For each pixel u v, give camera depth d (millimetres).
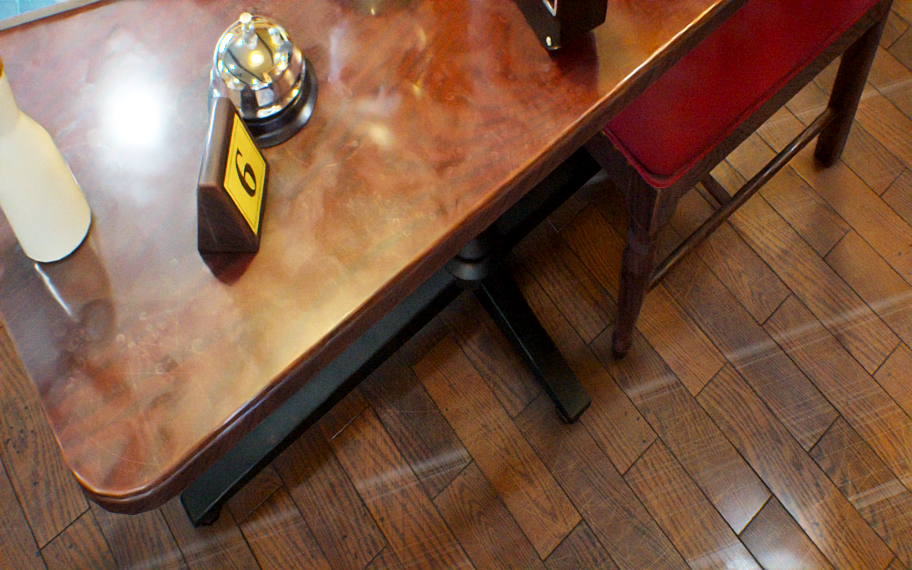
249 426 555
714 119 998
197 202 552
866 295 1328
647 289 1148
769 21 1017
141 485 517
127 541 1167
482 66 661
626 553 1156
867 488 1194
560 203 1369
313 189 611
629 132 996
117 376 548
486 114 640
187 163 622
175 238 593
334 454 1220
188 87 653
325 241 592
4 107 509
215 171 544
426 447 1223
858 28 1141
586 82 653
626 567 1148
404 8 688
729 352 1287
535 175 635
